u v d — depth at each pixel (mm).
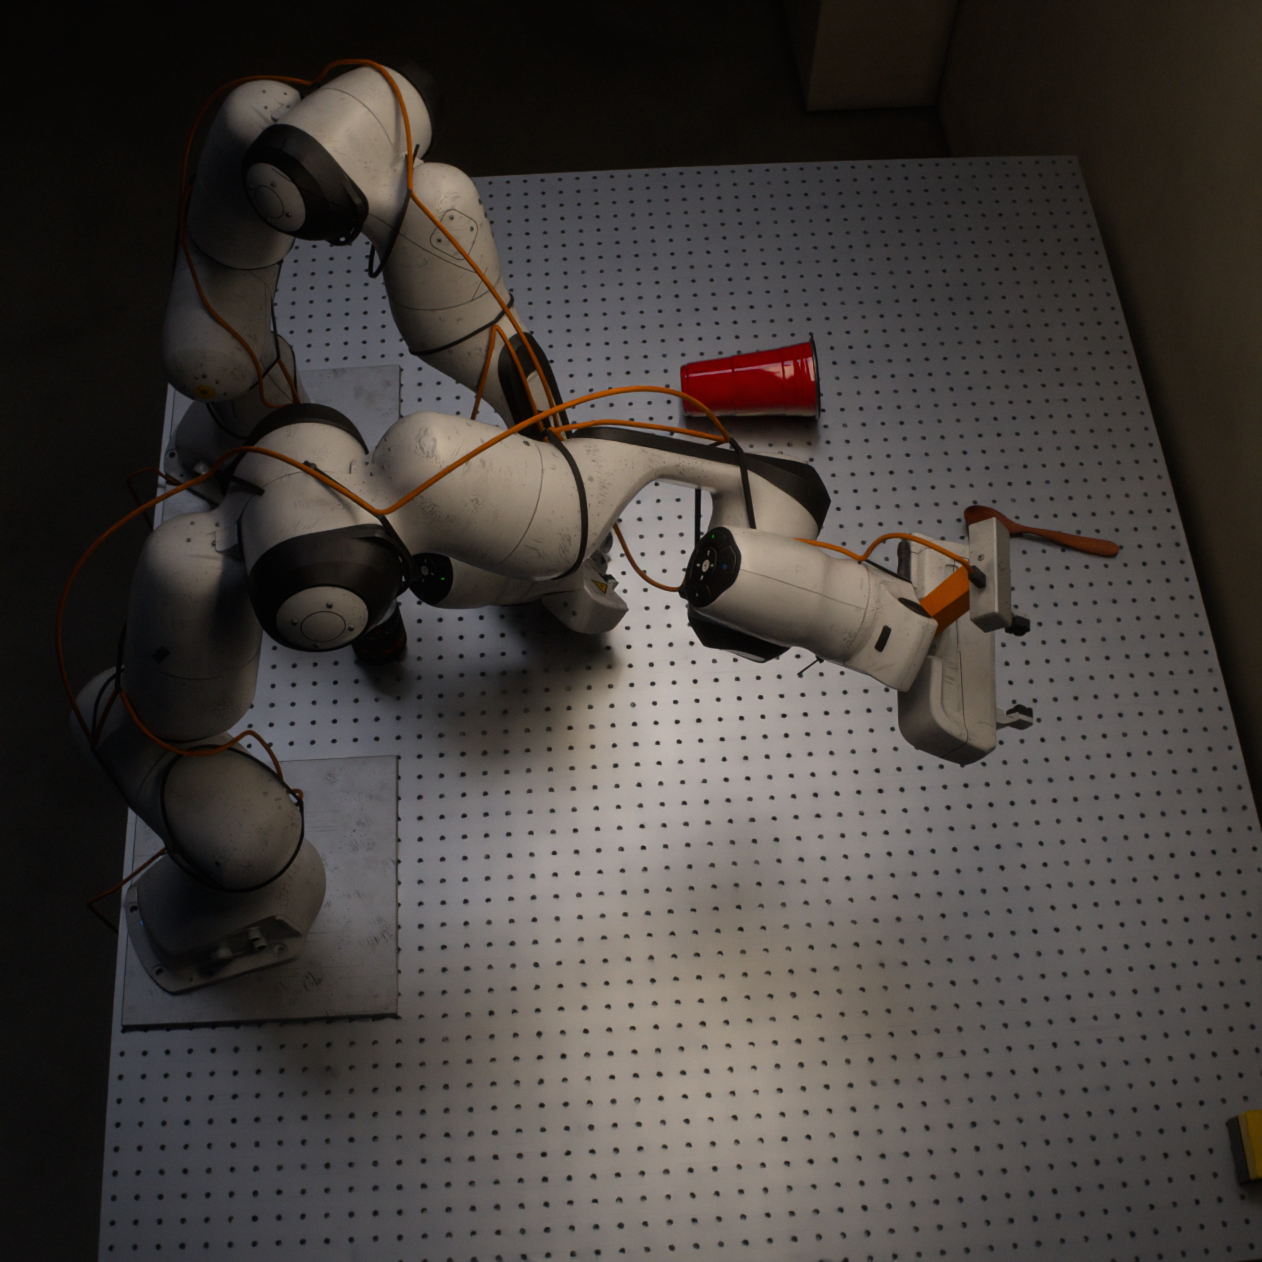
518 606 1820
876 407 1949
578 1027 1592
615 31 3461
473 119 3332
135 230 3195
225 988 1602
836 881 1663
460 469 1110
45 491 2894
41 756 2642
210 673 1185
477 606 1591
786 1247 1489
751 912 1647
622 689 1770
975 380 1969
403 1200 1512
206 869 1298
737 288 2040
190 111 3358
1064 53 2500
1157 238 2201
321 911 1640
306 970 1610
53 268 3151
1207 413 2089
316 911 1635
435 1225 1501
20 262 3160
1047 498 1886
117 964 1624
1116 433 1931
